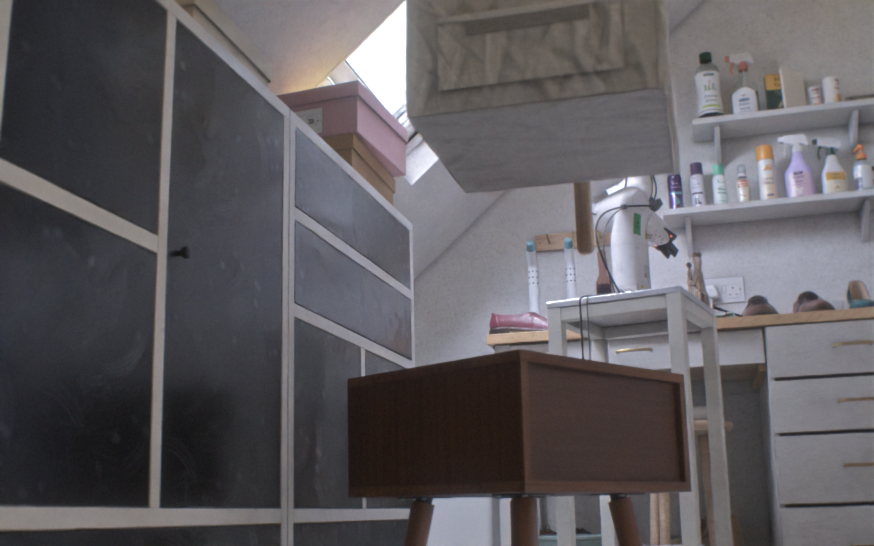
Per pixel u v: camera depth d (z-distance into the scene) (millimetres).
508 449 1247
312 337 1663
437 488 1334
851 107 3029
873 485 2480
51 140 1008
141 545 1113
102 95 1105
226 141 1403
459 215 3405
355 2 2132
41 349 969
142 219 1169
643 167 1311
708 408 2470
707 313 2458
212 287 1331
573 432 1318
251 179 1476
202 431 1274
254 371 1437
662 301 2257
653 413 1457
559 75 1095
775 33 3309
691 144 3336
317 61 2203
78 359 1027
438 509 3032
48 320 983
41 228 983
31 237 967
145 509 1127
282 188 1590
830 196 2993
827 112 3070
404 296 2204
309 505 1595
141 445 1130
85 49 1078
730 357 2675
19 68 965
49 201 997
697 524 2139
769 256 3184
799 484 2540
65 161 1029
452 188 3199
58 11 1033
